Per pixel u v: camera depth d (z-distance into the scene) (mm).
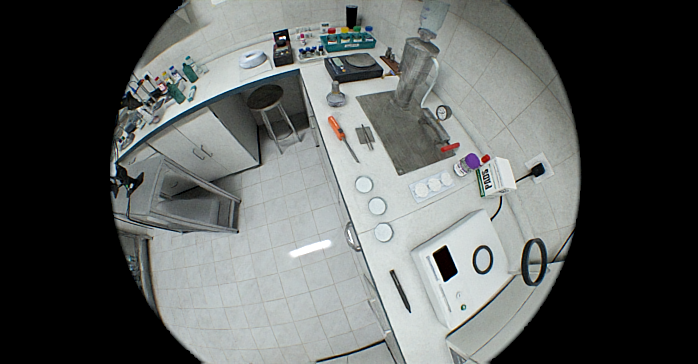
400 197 459
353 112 596
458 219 431
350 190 465
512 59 289
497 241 333
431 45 366
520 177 396
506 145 427
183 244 1092
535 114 288
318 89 653
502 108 399
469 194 466
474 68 441
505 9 207
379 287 357
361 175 486
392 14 694
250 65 730
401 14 636
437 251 331
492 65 367
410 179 484
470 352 180
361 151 522
